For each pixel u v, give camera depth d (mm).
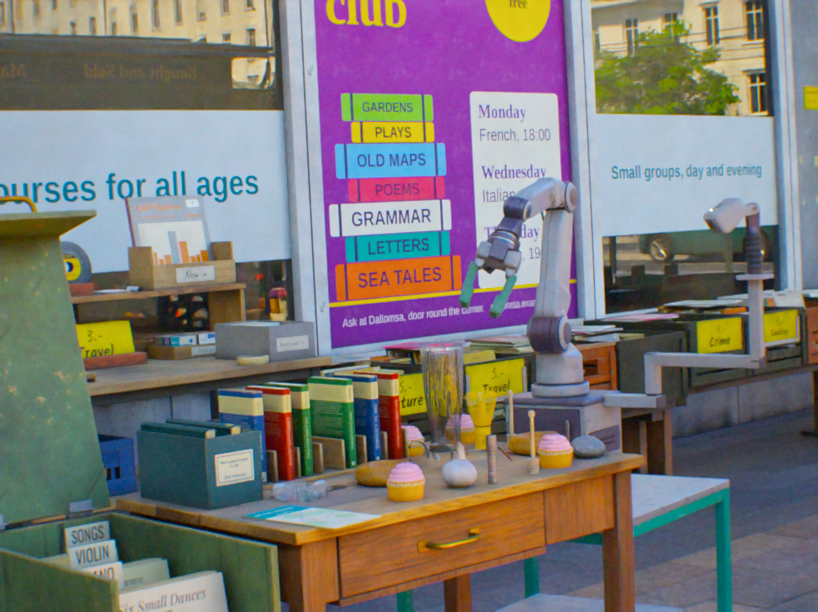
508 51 7586
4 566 2372
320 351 6761
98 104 10221
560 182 3366
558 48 7827
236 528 2440
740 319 6775
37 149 5879
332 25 6843
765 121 9042
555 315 3319
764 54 9109
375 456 2878
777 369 6993
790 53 9131
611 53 9488
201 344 5438
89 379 4735
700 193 8624
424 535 2535
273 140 6636
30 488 2587
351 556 2431
